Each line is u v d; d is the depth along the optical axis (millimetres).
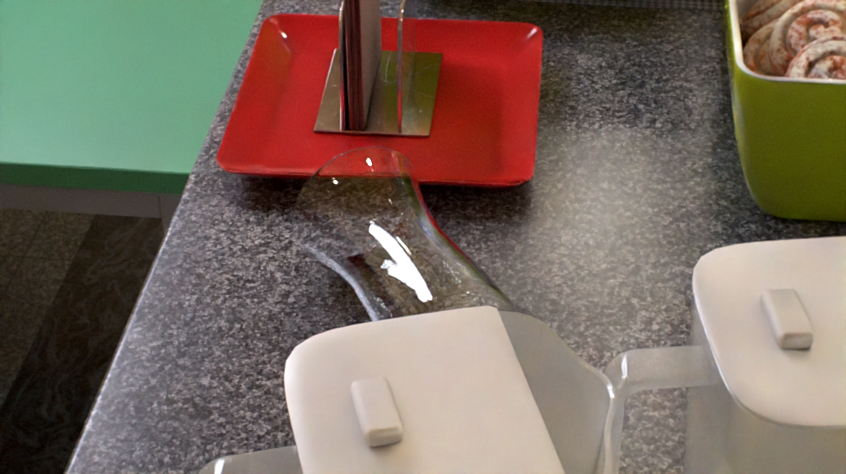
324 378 669
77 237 2501
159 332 931
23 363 2268
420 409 654
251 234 1006
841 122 936
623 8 1234
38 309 2360
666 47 1186
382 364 676
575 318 938
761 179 982
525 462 629
